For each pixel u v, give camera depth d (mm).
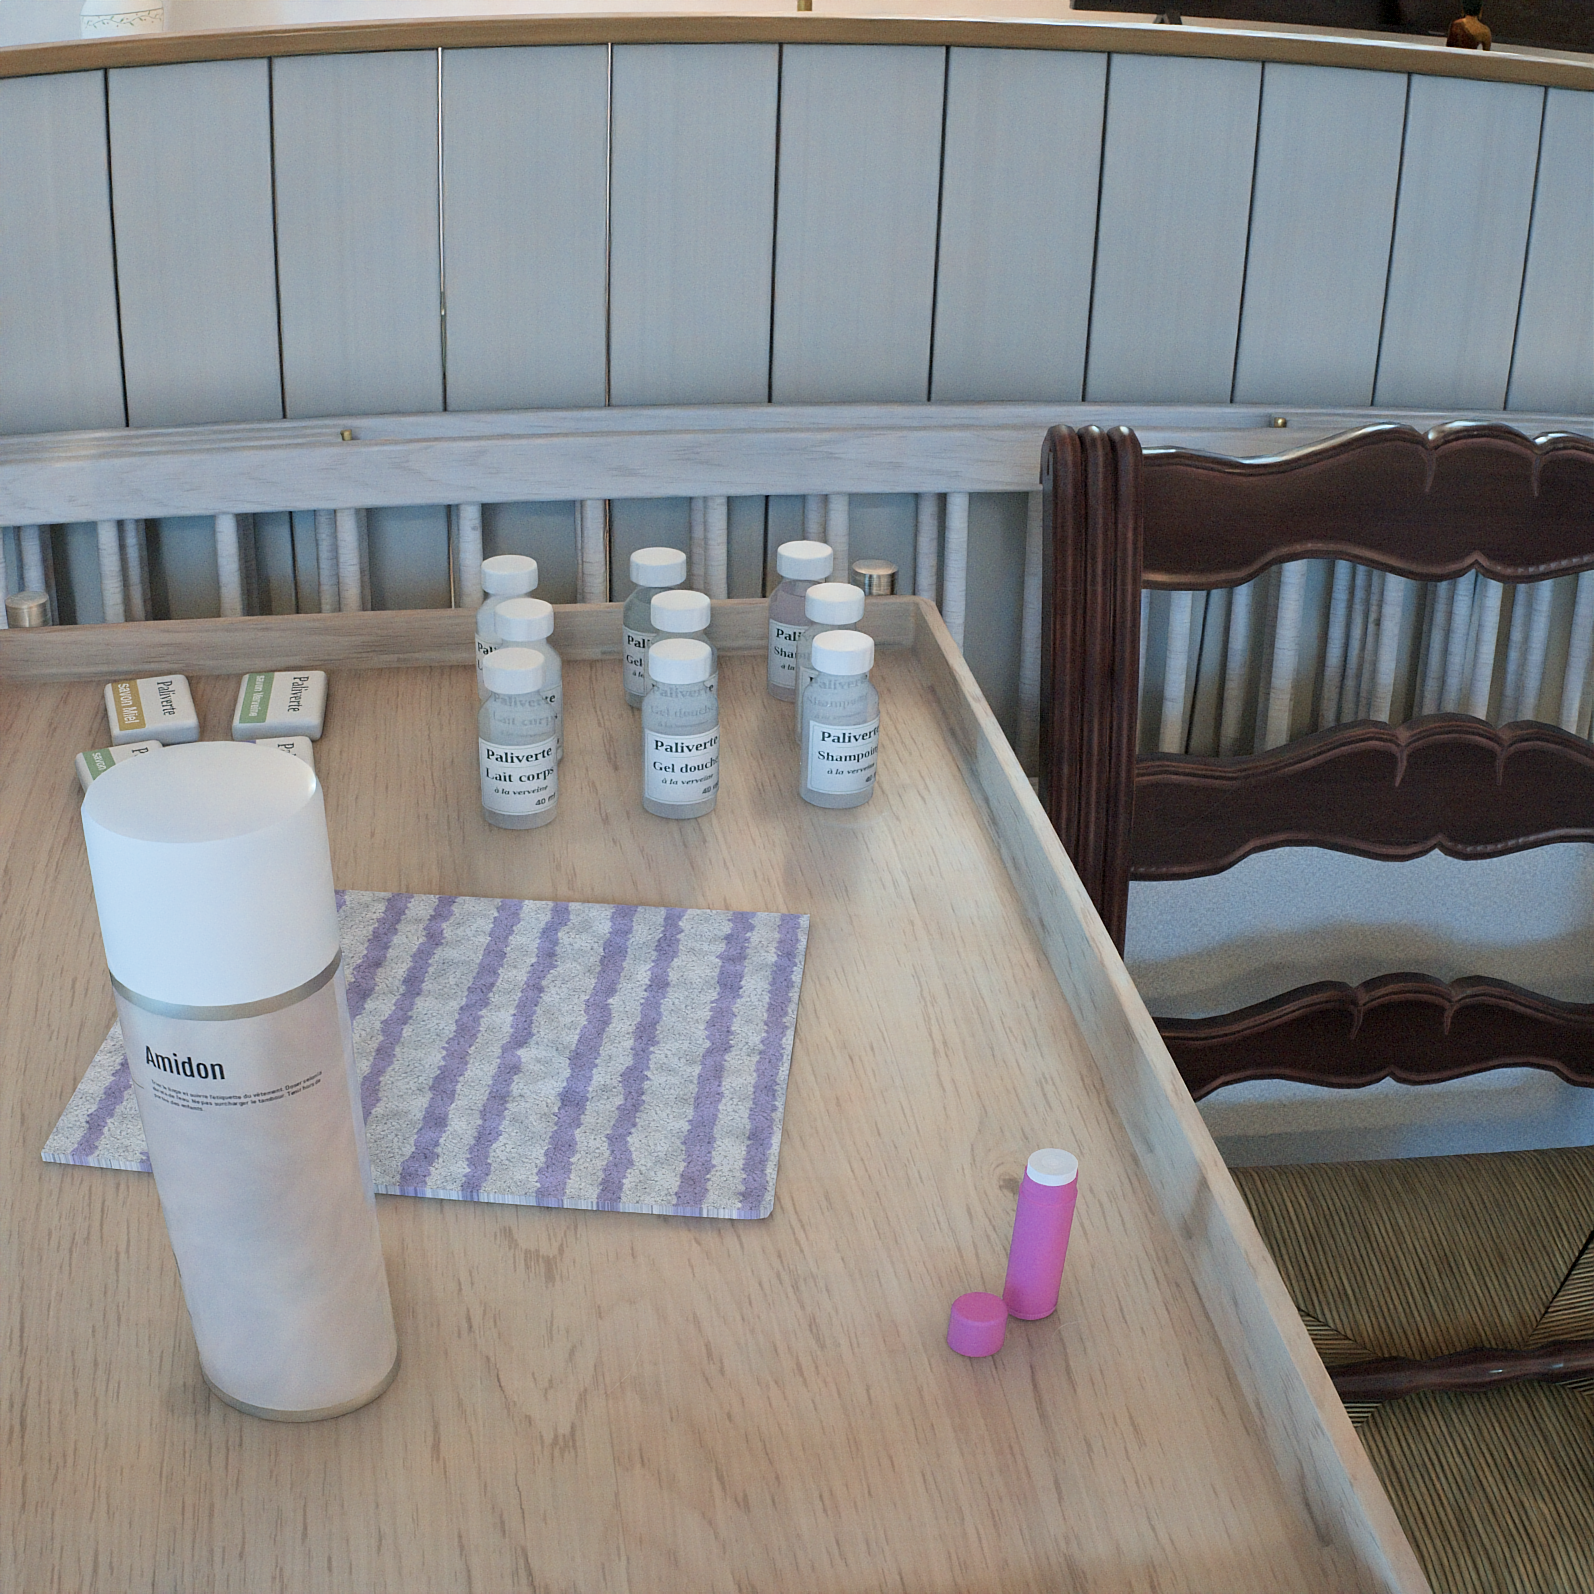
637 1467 560
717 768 897
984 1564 528
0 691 1000
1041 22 1270
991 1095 726
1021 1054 749
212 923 474
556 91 1267
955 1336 604
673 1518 542
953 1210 668
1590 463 1067
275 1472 549
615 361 1375
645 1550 530
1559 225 1395
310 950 495
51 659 1011
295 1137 515
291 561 1423
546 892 842
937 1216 666
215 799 480
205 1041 492
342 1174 534
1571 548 1085
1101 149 1340
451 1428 570
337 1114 524
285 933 486
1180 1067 1200
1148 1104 704
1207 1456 566
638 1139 692
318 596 1439
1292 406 1435
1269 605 1464
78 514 1258
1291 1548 532
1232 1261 619
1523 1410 1049
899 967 799
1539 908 1419
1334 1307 1131
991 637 1525
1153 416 1416
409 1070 722
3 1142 679
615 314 1357
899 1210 668
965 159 1326
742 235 1338
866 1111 716
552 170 1296
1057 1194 591
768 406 1385
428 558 1435
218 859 466
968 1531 540
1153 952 1389
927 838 890
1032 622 1474
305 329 1333
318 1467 552
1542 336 1443
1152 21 3491
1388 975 1205
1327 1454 539
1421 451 1062
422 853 868
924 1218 664
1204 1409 584
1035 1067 742
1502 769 1134
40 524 1320
